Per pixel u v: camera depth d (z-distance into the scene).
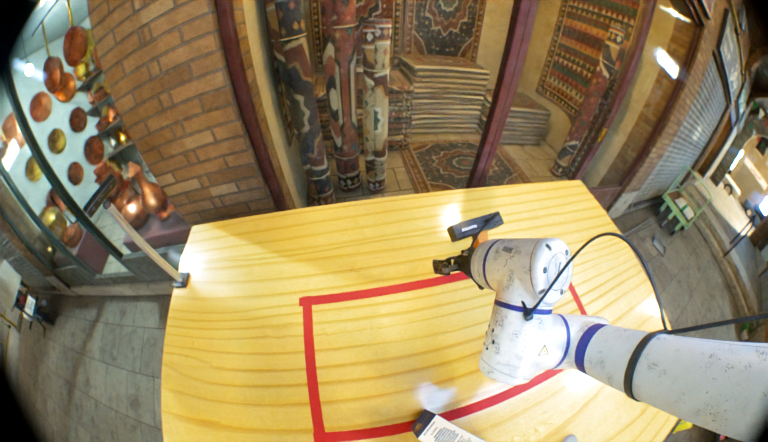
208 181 0.761
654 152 1.295
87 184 1.272
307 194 1.828
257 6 0.644
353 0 0.873
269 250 0.711
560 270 0.274
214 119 0.595
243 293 0.607
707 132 1.326
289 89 1.001
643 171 1.494
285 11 0.700
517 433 0.391
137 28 0.243
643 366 0.132
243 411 0.393
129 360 0.857
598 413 0.378
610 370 0.180
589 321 0.292
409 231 0.788
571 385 0.455
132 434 0.475
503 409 0.439
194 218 0.870
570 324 0.296
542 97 2.528
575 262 0.725
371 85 1.215
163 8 0.253
